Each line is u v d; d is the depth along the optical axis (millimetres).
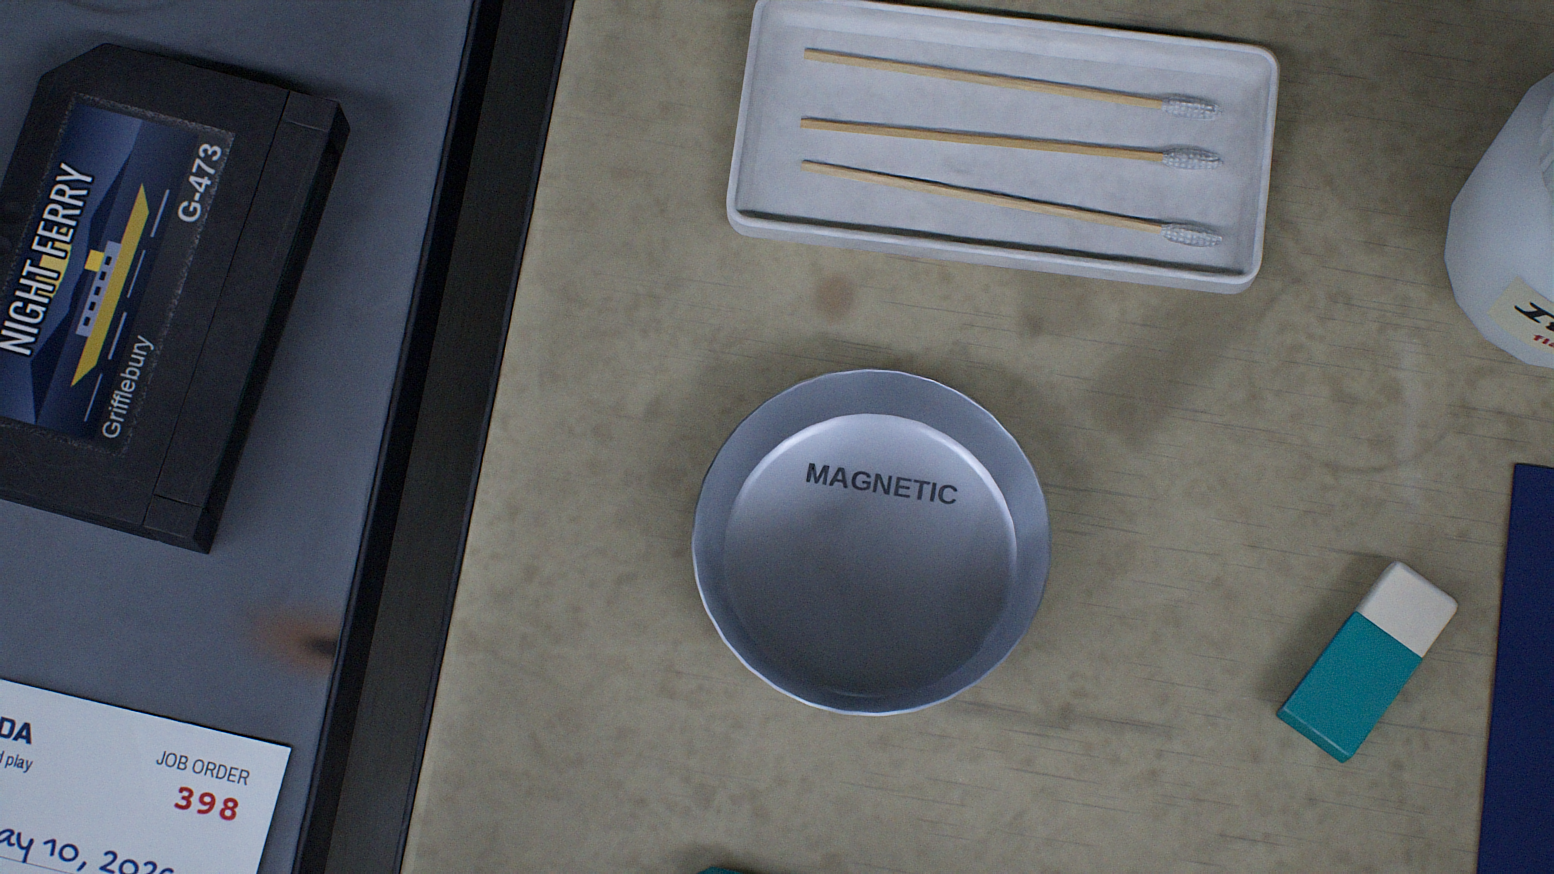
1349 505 657
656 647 652
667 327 670
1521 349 655
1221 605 652
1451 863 637
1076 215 667
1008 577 645
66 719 649
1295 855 638
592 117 683
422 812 644
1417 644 638
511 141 1109
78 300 655
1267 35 685
